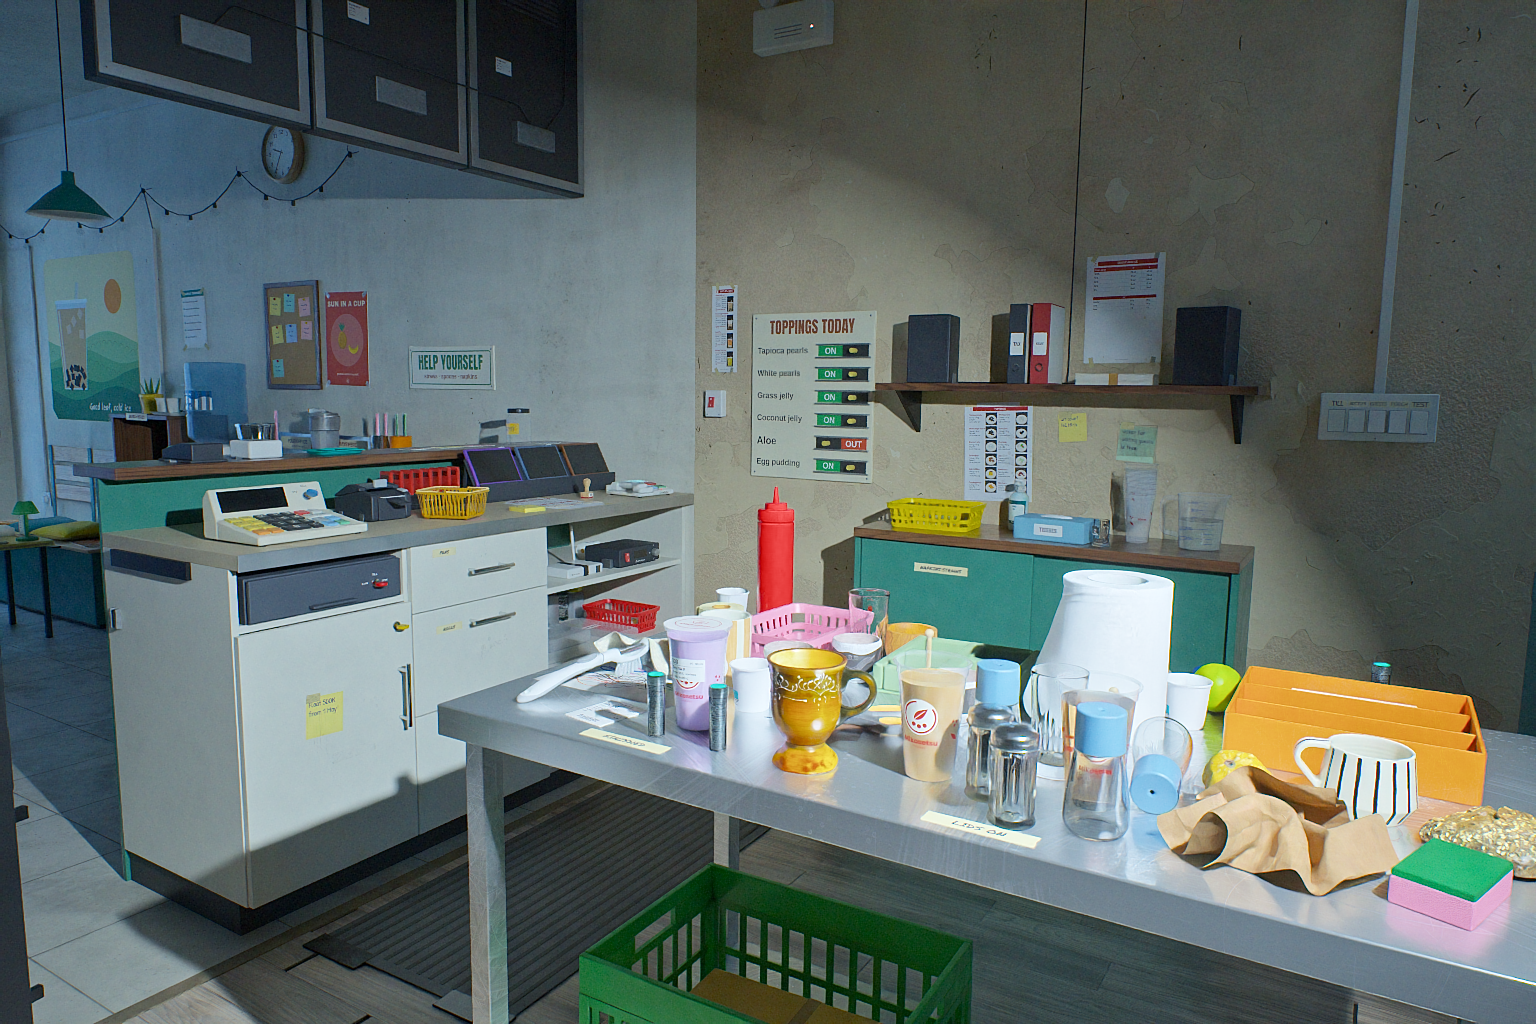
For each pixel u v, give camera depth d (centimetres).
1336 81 247.4
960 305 303.3
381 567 252.7
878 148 312.1
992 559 274.5
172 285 526.9
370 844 256.4
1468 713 124.5
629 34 357.5
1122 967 228.1
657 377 366.1
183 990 213.8
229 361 506.5
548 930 239.4
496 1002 143.6
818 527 337.0
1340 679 135.1
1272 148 256.1
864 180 315.6
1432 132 238.2
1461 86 234.4
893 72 307.1
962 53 295.3
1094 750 97.5
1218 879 90.9
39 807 304.7
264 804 230.5
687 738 125.8
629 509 331.7
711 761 118.1
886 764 118.0
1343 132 247.7
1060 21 280.0
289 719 234.3
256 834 229.4
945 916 249.4
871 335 318.4
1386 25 240.9
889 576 291.3
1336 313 252.3
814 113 322.4
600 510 319.4
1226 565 242.1
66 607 535.8
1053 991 218.6
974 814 104.3
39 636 508.2
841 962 228.7
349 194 445.5
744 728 129.8
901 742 125.4
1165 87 267.8
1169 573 252.6
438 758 273.3
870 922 165.7
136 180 535.2
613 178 367.6
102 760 343.4
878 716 131.2
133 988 214.5
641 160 360.2
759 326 339.7
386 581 254.3
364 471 312.2
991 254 297.0
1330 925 83.2
